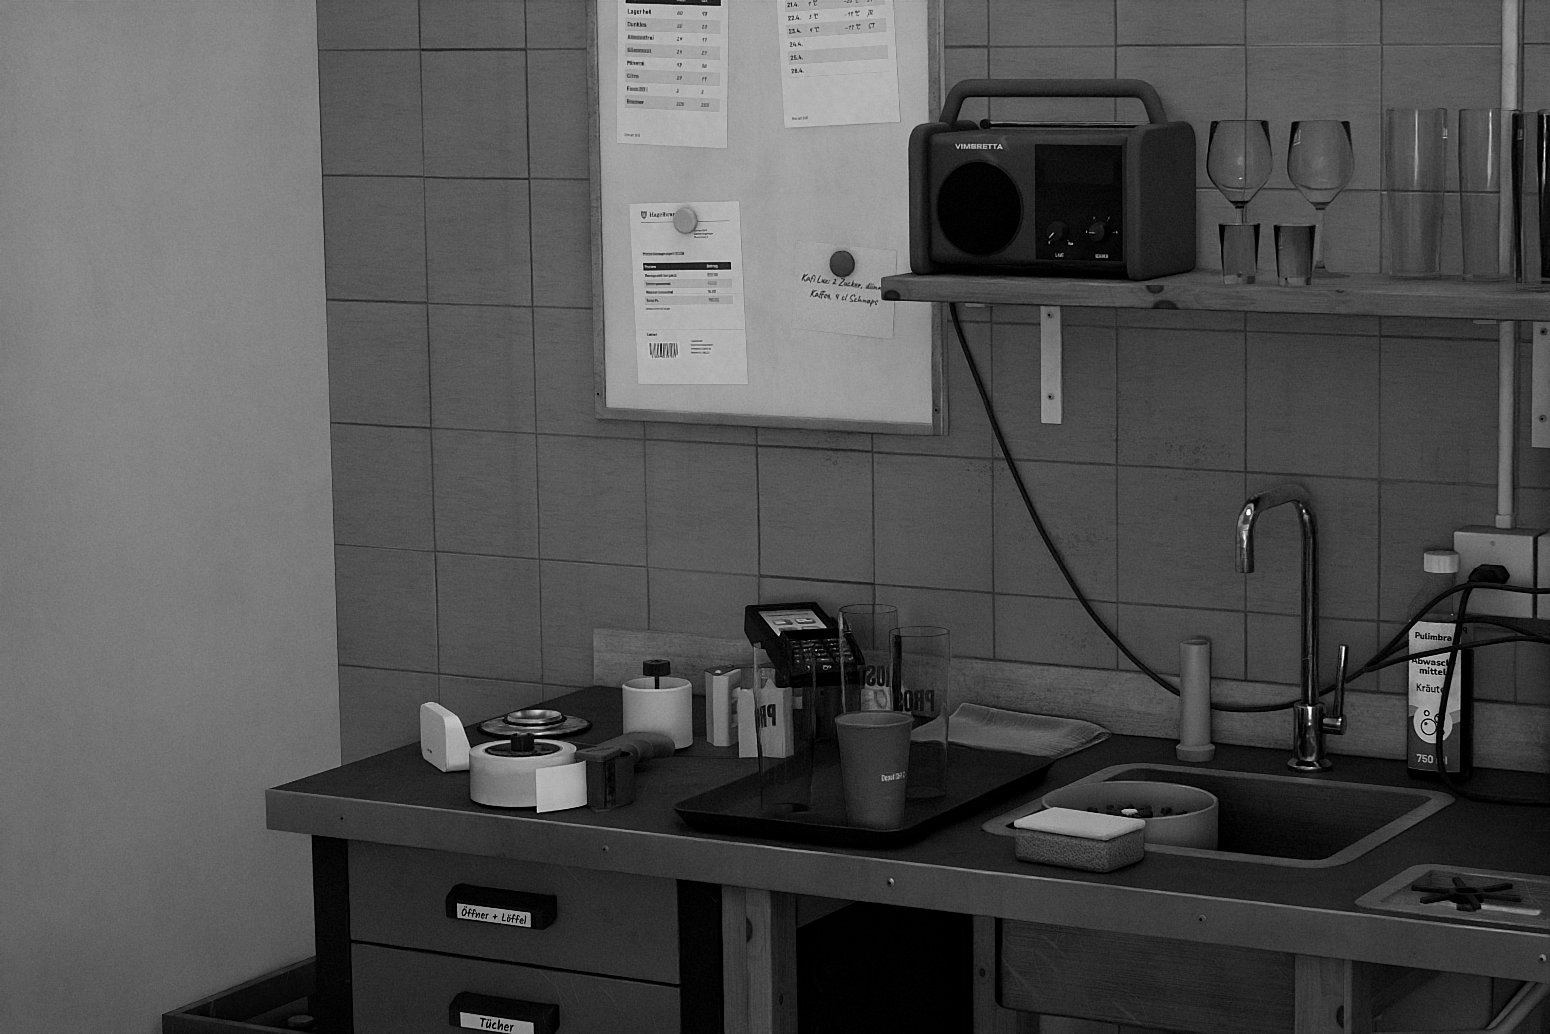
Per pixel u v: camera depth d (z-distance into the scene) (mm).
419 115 4553
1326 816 3894
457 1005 3912
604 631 4493
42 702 4238
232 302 4496
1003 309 4199
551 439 4519
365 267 4621
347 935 4002
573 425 4501
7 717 4188
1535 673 3948
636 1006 3830
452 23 4512
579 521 4514
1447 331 3948
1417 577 3999
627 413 4437
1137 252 3900
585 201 4452
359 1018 4008
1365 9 3946
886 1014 4097
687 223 4358
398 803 3886
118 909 4373
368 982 3995
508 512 4563
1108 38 4095
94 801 4325
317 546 4669
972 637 4272
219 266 4471
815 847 3661
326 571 4688
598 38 4395
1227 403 4081
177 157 4392
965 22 4177
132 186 4325
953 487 4259
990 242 3993
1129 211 3897
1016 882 3532
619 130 4397
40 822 4246
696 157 4351
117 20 4286
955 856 3614
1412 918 3351
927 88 4193
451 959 3938
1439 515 3978
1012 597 4240
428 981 3956
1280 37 3997
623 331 4430
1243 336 4062
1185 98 4059
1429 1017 4057
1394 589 4014
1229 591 4108
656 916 3804
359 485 4668
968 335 4225
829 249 4280
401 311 4603
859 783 3679
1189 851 3610
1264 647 4096
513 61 4476
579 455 4502
